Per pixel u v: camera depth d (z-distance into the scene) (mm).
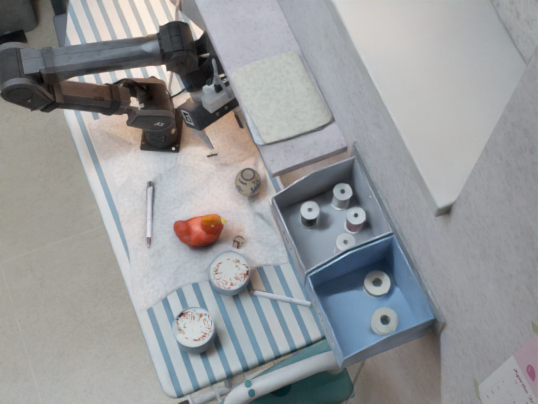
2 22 2869
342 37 1156
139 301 1663
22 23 2909
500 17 1134
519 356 1007
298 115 1389
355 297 1352
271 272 1687
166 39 1498
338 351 1271
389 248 1330
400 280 1335
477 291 1062
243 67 1424
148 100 1658
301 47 1446
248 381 1477
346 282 1361
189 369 1613
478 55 1113
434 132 1071
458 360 1233
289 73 1419
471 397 1238
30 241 2671
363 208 1392
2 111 2845
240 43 1453
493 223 942
